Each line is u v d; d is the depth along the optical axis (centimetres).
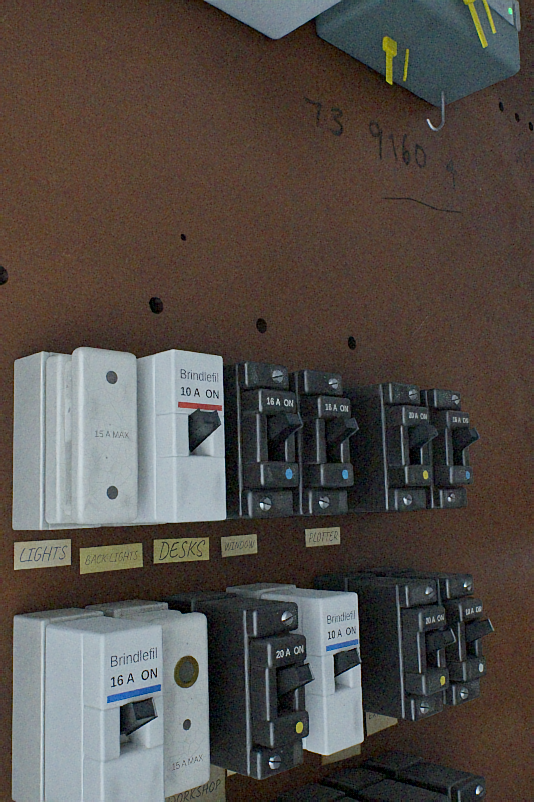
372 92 54.0
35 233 34.2
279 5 43.3
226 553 39.7
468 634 42.3
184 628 31.0
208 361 31.9
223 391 34.4
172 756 29.9
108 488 29.2
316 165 48.7
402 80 55.2
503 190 66.3
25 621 30.7
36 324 33.7
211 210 41.9
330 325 47.9
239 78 44.6
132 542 35.9
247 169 44.2
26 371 31.9
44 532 32.9
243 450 33.5
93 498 28.7
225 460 34.0
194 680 30.9
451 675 42.0
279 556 42.5
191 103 41.7
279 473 33.2
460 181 61.3
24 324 33.3
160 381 31.1
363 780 42.2
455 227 59.9
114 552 35.1
